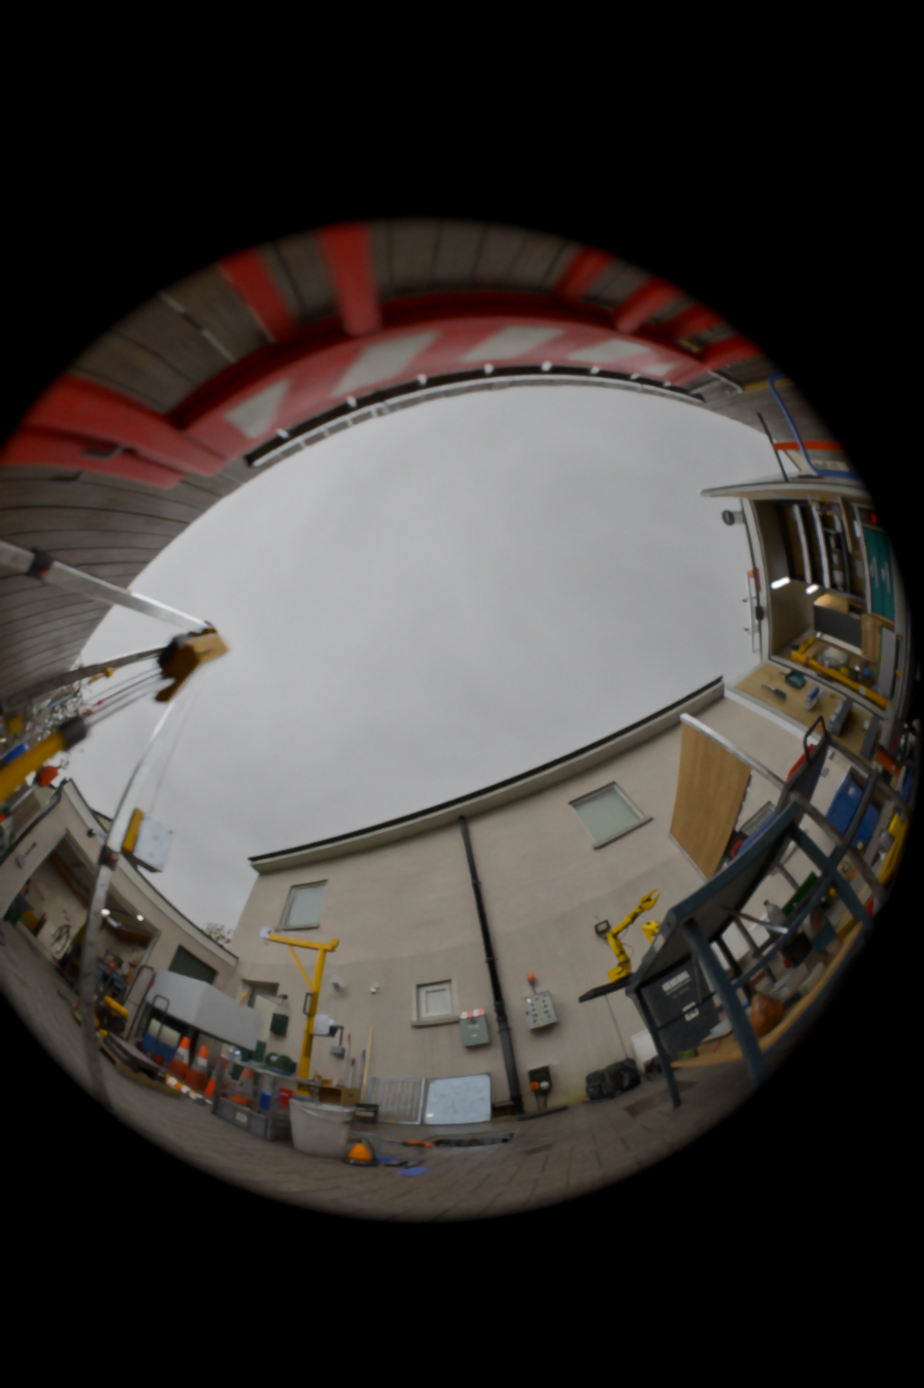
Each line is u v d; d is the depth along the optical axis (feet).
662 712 16.543
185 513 2.718
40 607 1.539
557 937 9.585
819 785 5.777
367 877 16.884
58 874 10.694
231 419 0.689
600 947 8.285
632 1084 2.114
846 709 1.825
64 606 2.077
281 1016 8.856
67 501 0.857
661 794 12.947
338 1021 8.700
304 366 0.571
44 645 2.167
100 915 1.310
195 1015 5.521
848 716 1.817
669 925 1.567
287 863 19.856
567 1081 4.025
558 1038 5.770
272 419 0.837
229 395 0.548
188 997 6.271
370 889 15.922
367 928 13.429
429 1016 8.404
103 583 1.556
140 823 2.279
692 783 3.665
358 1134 2.161
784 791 1.631
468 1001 8.469
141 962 7.066
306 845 19.532
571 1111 2.208
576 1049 5.070
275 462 2.844
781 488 1.457
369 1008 9.159
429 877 15.338
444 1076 5.647
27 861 3.581
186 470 0.940
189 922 11.238
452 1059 6.280
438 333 0.544
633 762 15.993
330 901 15.915
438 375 2.050
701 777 3.395
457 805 18.208
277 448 2.284
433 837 18.081
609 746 16.929
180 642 1.513
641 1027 4.579
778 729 10.327
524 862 13.802
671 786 12.958
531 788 17.788
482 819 17.826
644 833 11.684
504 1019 7.045
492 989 8.403
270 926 15.050
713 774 3.082
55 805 6.183
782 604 4.762
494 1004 7.777
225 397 0.548
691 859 3.863
